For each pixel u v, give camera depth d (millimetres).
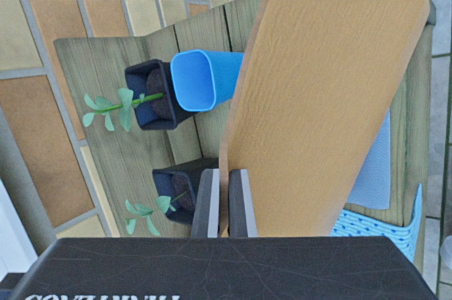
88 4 414
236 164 140
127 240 70
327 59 149
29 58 359
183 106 317
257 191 168
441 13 832
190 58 315
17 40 347
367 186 307
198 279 61
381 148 286
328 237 74
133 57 454
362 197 316
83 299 55
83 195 423
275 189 182
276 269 64
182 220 419
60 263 62
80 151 419
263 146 151
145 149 481
